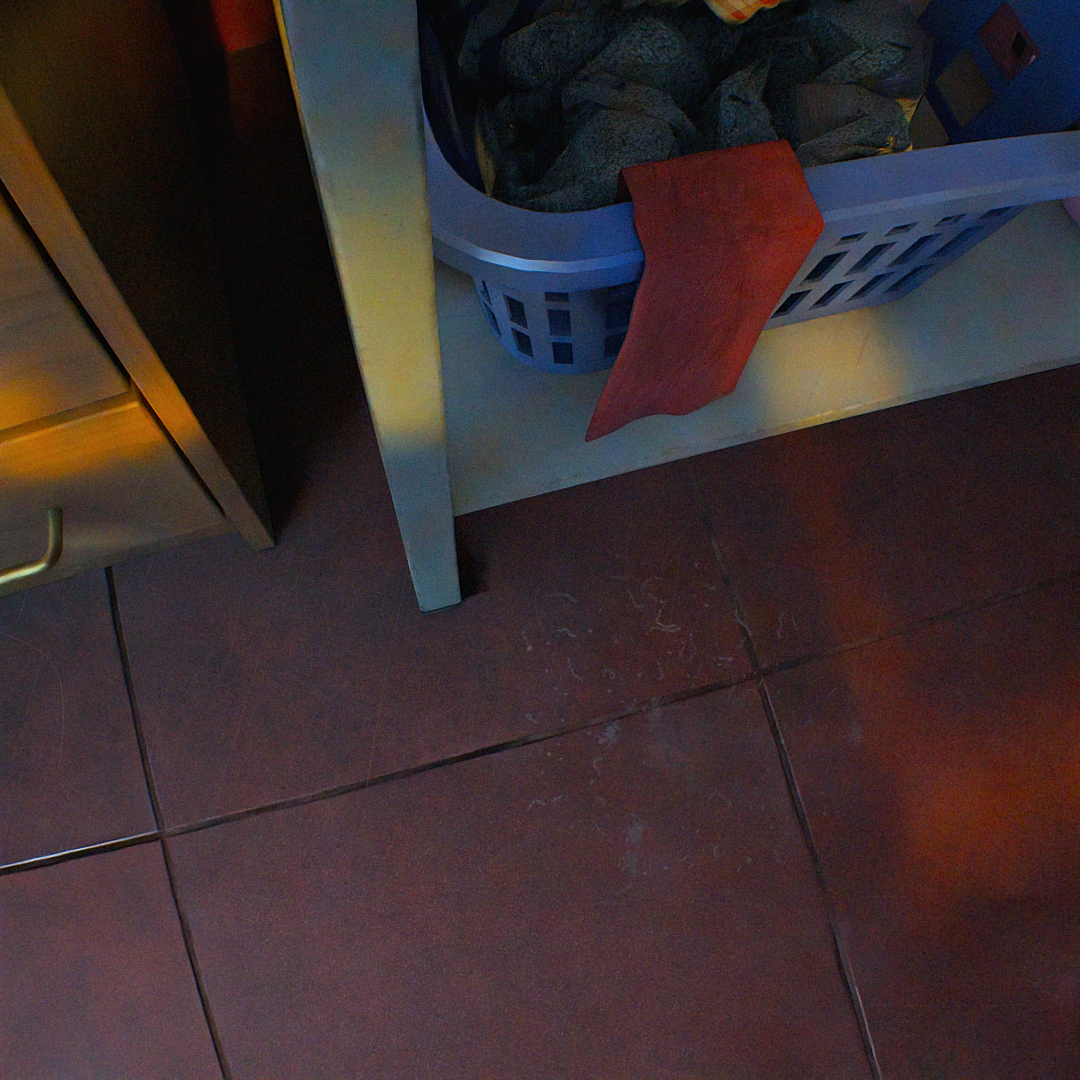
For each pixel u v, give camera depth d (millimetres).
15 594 788
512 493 615
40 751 758
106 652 780
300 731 772
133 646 782
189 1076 702
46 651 778
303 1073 707
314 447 828
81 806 749
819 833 767
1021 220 682
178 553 802
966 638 809
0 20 298
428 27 697
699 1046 723
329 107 250
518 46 524
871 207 405
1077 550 833
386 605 798
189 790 757
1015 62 719
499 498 617
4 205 352
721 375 511
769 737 784
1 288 398
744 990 735
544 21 531
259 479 800
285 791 760
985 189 411
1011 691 800
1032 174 414
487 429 623
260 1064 707
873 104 517
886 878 759
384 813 759
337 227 302
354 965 730
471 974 732
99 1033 706
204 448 605
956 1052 725
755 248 397
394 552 809
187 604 792
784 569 818
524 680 788
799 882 757
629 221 396
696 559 817
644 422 628
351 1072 709
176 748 764
